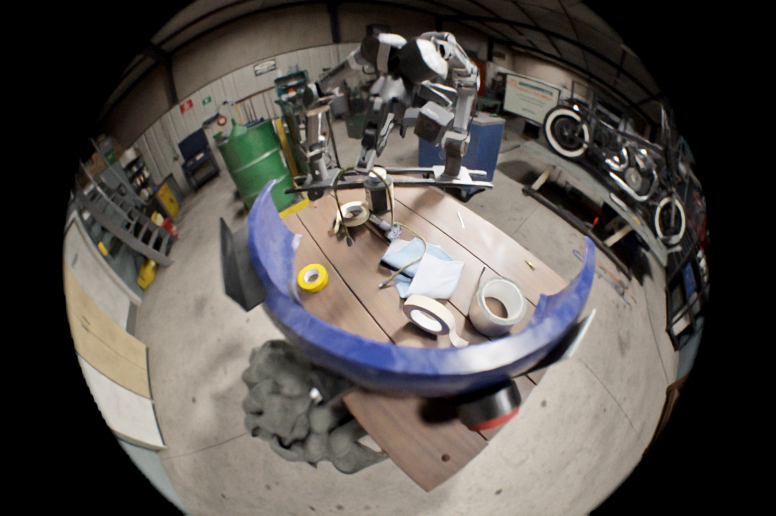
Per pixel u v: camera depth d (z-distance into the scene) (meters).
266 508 0.361
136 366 0.633
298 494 0.515
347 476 0.642
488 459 0.629
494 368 0.164
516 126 4.271
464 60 0.361
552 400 0.752
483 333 0.372
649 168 0.500
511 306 0.381
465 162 1.578
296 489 0.540
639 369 0.517
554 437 0.583
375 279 0.482
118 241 1.039
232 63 2.233
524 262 0.474
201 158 2.935
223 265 0.212
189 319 1.272
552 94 2.032
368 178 0.583
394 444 0.258
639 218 0.879
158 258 1.584
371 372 0.180
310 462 0.644
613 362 0.717
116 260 0.947
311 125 0.542
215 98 2.509
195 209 2.702
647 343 0.601
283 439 0.706
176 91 1.520
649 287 0.925
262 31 1.971
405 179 0.719
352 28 3.203
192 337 1.159
